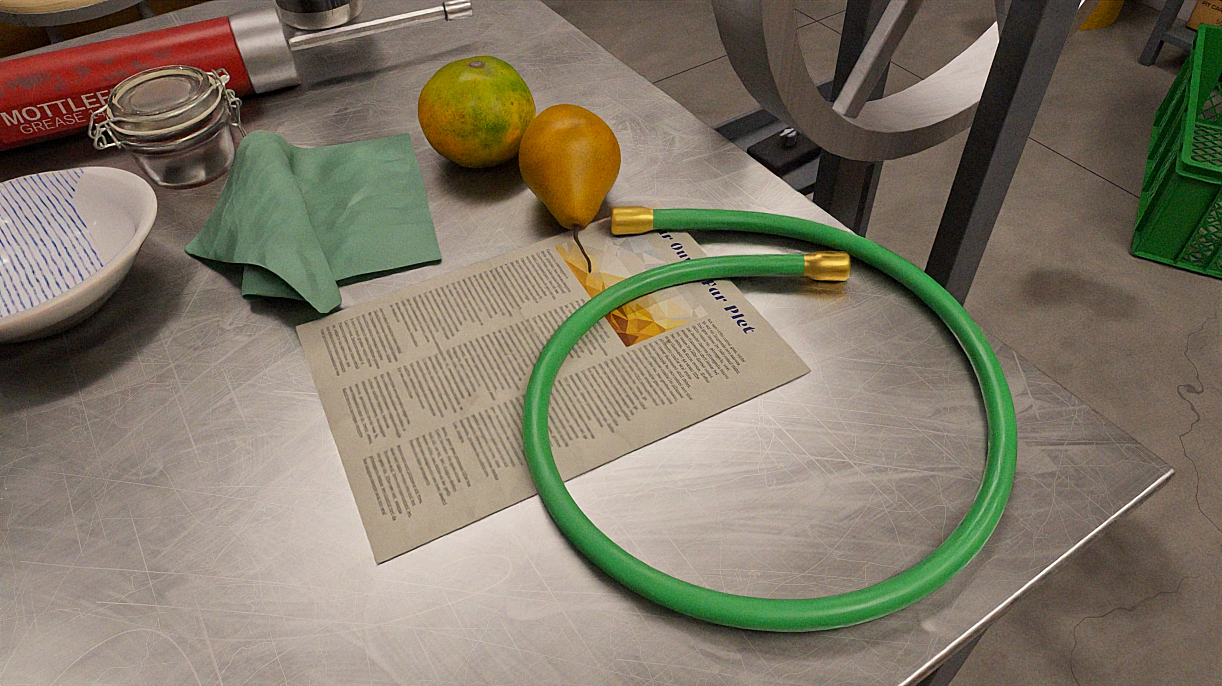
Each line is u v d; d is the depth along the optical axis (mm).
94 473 411
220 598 364
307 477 405
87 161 598
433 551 376
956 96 815
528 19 725
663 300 480
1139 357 1557
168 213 553
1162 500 1349
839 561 366
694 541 375
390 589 364
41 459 418
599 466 404
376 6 752
